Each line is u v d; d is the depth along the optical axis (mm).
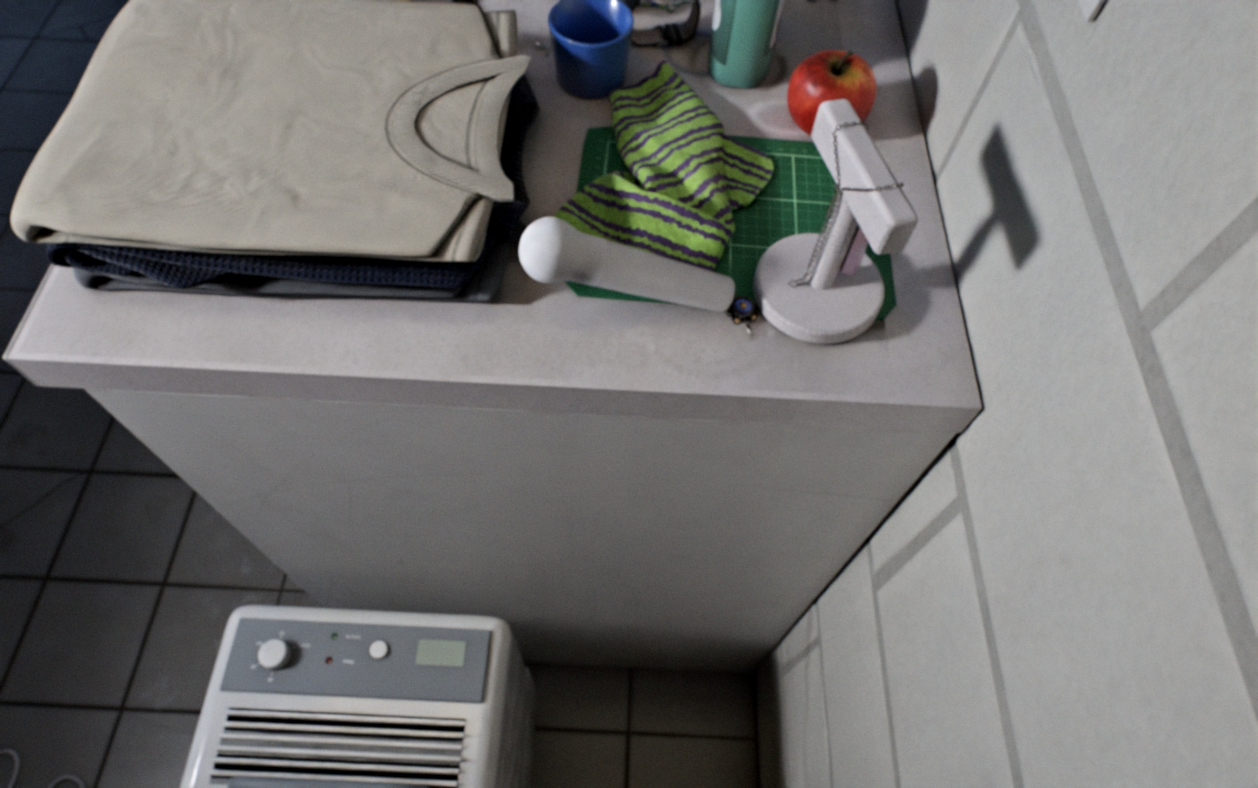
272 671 821
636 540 783
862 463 614
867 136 474
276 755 784
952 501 584
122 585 1347
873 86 621
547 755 1238
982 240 553
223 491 714
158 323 545
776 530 745
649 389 533
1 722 1233
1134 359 385
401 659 831
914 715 632
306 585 965
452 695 815
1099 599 402
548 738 1250
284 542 830
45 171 512
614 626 1079
